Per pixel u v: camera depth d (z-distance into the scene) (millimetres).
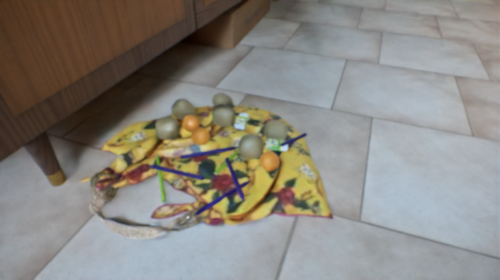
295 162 604
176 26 705
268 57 1030
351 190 566
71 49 459
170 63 995
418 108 785
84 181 564
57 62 442
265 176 566
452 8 1505
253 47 1101
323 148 660
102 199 517
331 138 687
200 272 442
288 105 795
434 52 1071
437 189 567
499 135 695
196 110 751
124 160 591
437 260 455
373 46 1110
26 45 395
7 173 598
